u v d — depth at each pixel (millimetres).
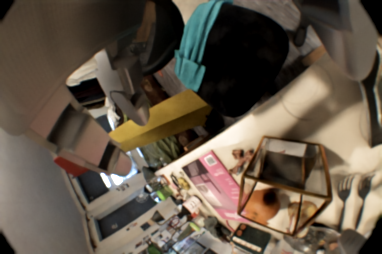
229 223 366
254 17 236
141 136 671
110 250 897
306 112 103
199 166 332
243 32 288
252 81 352
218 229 409
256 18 234
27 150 664
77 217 1136
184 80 535
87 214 1371
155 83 1558
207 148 283
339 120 67
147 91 1434
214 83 470
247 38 291
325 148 90
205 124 1151
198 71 489
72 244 572
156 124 717
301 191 60
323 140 91
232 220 339
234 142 216
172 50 509
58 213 751
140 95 104
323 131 89
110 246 938
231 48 350
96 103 1695
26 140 691
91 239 894
